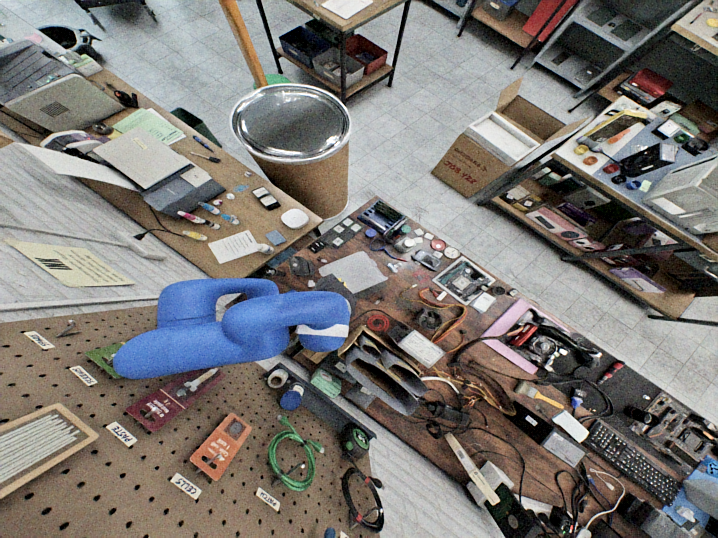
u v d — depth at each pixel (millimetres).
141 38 2045
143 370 237
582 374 811
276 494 321
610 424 784
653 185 1183
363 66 1785
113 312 430
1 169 674
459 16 2240
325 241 840
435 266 831
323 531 316
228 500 278
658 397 810
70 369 296
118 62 1982
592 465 758
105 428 264
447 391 771
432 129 2073
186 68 2018
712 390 1785
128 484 235
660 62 1967
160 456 274
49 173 875
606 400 794
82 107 979
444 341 802
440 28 2315
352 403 764
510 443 748
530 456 750
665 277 1760
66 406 260
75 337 339
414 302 822
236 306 269
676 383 1776
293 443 423
